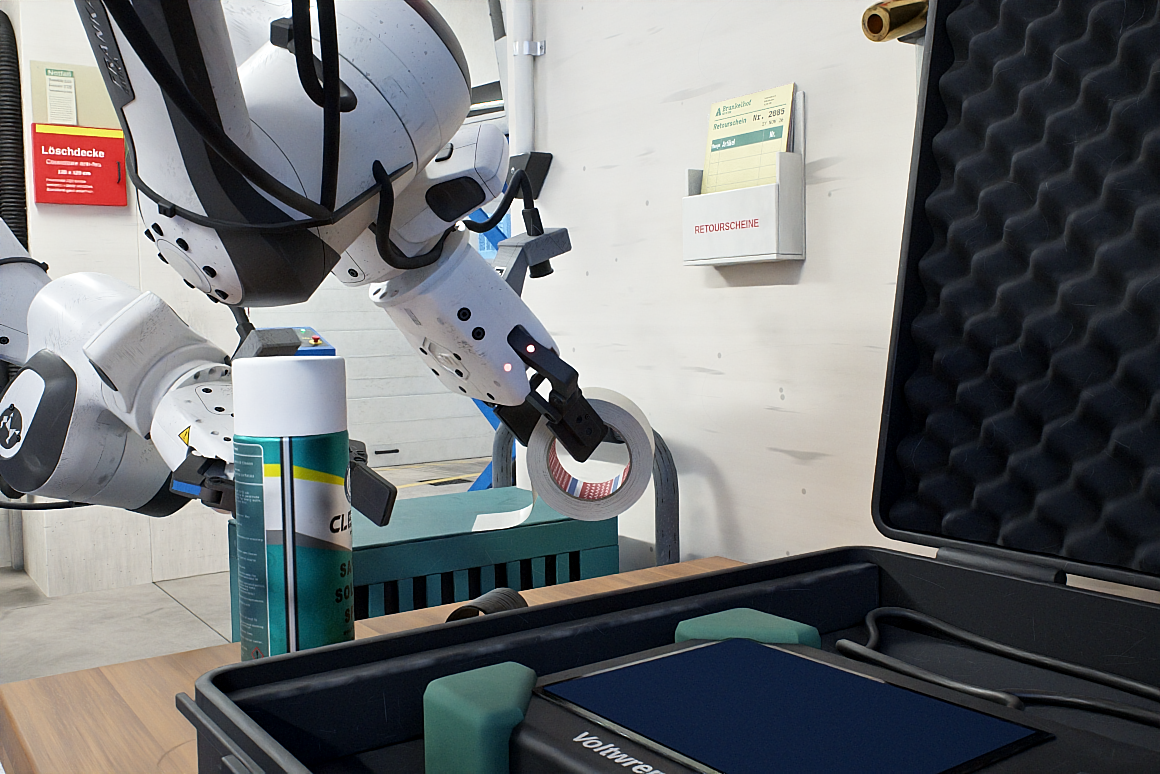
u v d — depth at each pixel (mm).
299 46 415
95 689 628
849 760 334
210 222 477
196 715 402
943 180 661
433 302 656
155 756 529
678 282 1030
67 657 3552
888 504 648
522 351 679
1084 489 556
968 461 609
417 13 530
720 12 964
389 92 520
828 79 865
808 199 889
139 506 929
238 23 556
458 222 694
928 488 624
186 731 561
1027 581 547
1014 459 581
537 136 1219
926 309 656
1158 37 557
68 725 572
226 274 501
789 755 338
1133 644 504
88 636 3788
